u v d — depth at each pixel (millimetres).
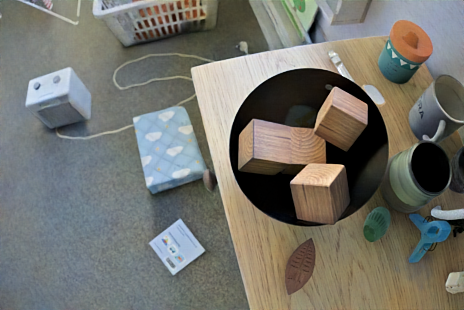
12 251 1181
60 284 1134
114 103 1392
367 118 356
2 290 1118
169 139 1264
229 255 1160
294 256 390
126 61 1468
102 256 1172
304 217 360
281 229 420
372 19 660
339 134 370
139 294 1121
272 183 428
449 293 367
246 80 496
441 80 393
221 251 1166
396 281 384
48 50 1541
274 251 411
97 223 1217
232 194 439
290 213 387
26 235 1205
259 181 422
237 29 1500
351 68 499
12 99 1449
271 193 416
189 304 1104
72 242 1193
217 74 502
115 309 1101
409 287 379
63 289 1127
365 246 405
